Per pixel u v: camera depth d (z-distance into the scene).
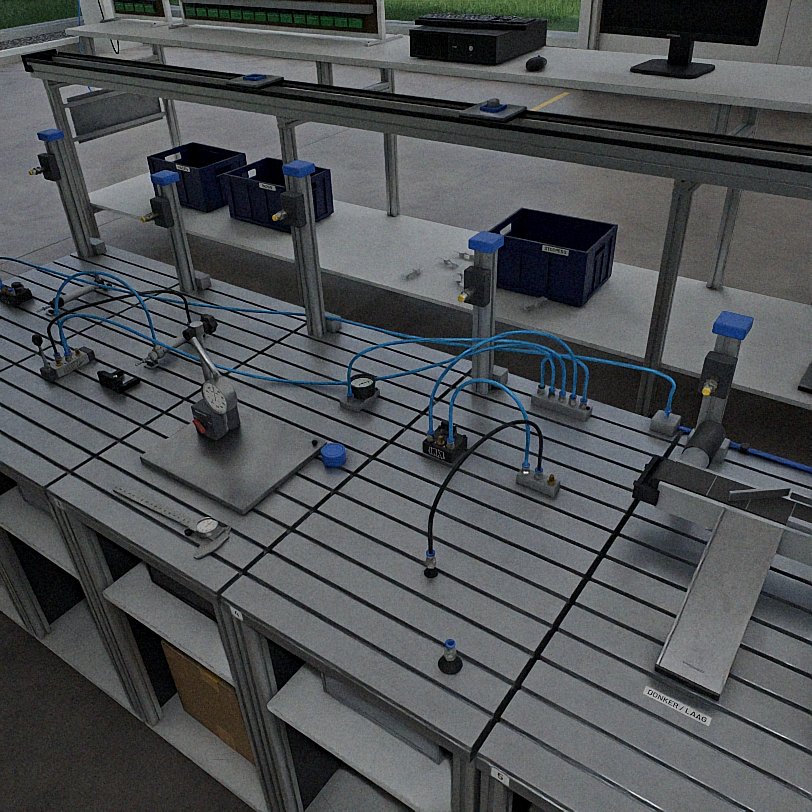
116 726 1.689
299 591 1.015
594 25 6.187
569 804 0.770
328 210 3.587
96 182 4.884
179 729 1.567
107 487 1.208
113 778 1.590
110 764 1.615
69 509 1.190
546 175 4.676
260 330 1.617
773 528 0.948
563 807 0.774
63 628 1.794
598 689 0.886
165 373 1.487
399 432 1.304
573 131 2.328
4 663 1.839
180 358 1.532
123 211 3.776
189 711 1.579
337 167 4.959
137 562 1.421
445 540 1.084
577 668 0.901
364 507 1.159
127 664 1.456
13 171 5.145
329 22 3.102
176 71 3.211
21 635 1.907
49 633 1.783
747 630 0.937
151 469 1.241
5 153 5.516
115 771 1.602
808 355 2.440
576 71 2.457
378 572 1.040
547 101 6.199
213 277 3.624
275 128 5.815
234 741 1.496
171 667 1.508
